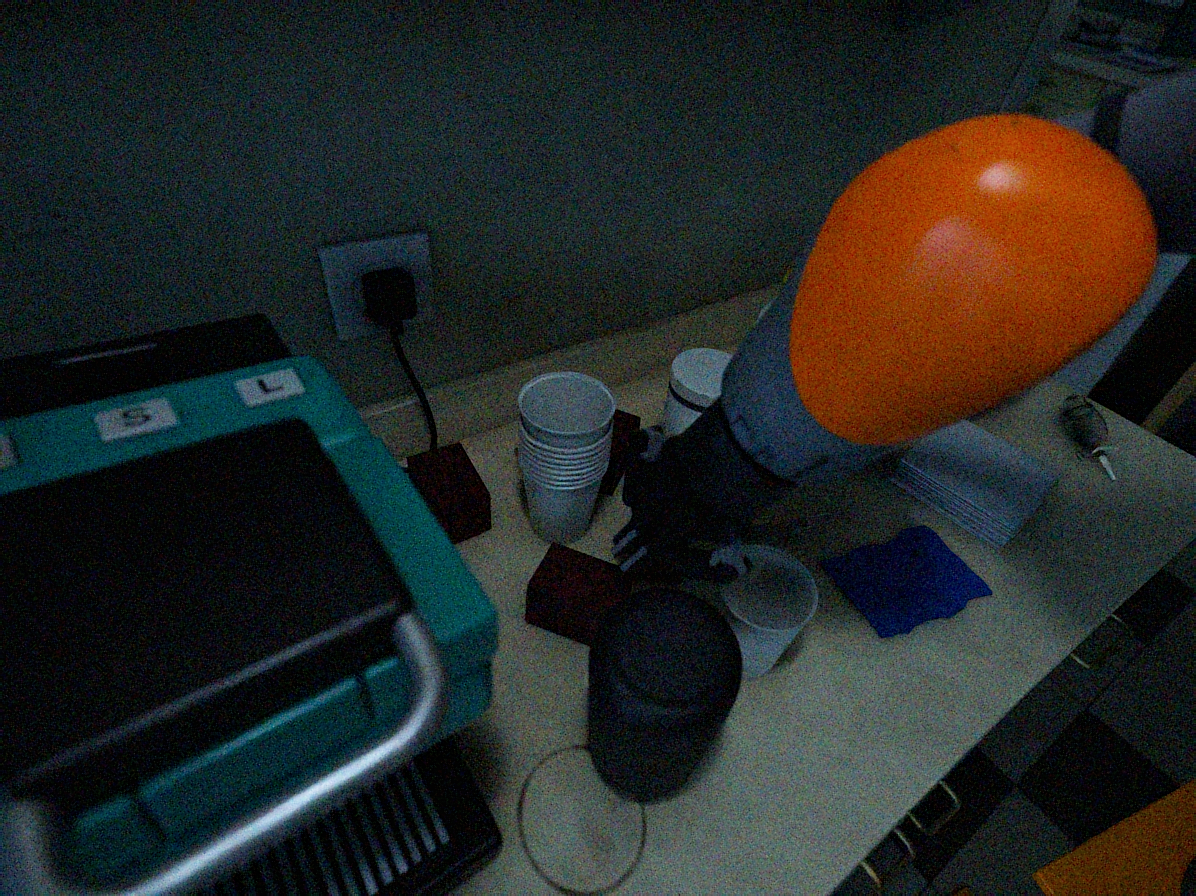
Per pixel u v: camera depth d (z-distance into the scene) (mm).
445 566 308
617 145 661
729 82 700
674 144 702
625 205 709
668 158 708
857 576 670
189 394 366
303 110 491
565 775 505
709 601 630
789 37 714
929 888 1332
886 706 580
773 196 843
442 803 441
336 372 623
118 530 272
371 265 572
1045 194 267
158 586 257
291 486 297
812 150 837
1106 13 2991
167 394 364
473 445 737
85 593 252
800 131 805
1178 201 331
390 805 430
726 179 776
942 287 286
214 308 533
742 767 526
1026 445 869
